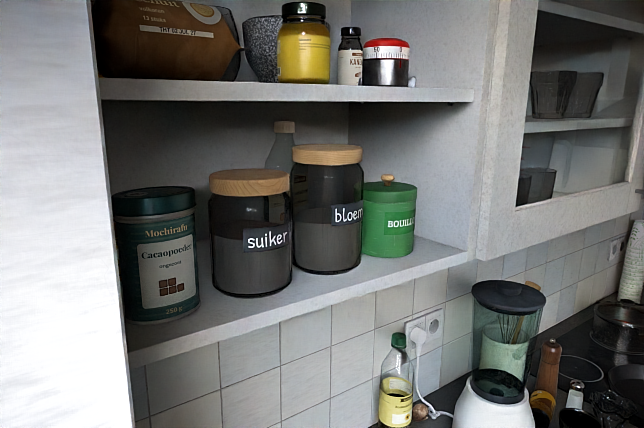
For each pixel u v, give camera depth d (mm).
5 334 195
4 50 176
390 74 598
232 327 486
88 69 194
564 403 1240
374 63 600
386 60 594
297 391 978
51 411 213
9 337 196
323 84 509
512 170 715
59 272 203
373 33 812
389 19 778
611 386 1249
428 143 749
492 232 717
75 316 211
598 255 1790
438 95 624
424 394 1265
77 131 196
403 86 613
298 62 520
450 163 720
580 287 1748
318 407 1026
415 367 1215
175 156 709
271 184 515
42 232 196
